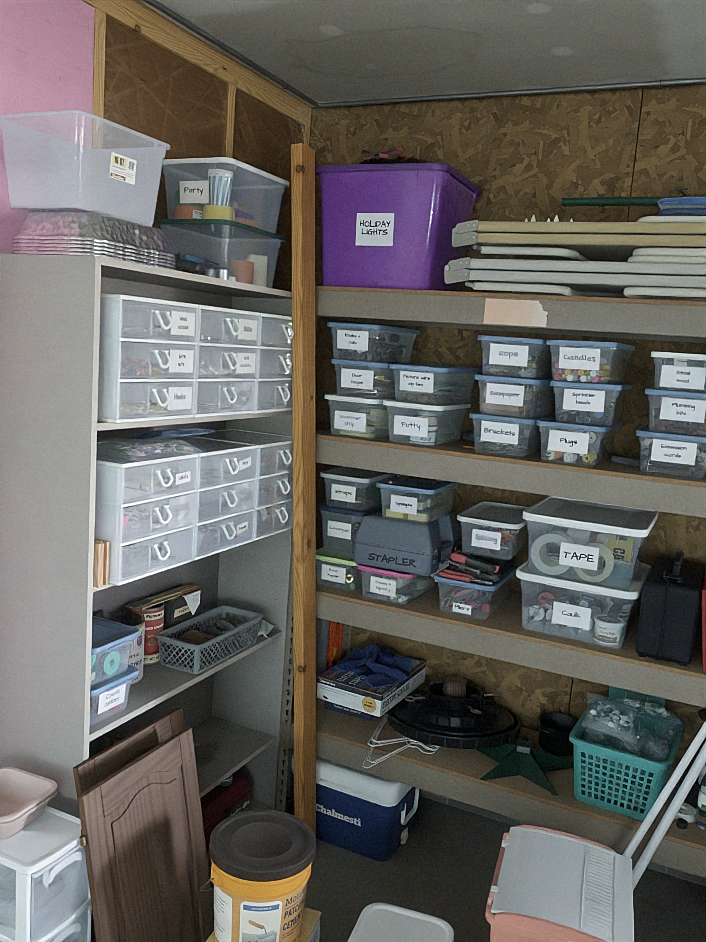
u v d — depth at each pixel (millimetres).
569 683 2962
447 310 2508
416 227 2567
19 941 1770
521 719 3056
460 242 2291
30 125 2000
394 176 2566
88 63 2138
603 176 2730
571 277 2171
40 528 2000
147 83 2358
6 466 2028
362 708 2854
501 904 1760
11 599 2071
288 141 3065
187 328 2133
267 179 2557
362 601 2743
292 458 2684
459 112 2916
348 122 3102
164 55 2409
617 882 1876
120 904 1944
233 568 2952
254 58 2659
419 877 2765
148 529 2118
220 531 2581
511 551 2689
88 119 2163
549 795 2561
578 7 2101
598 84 2664
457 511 3078
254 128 2862
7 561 2062
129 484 2147
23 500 2015
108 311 1916
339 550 2916
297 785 2782
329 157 3151
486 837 3024
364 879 2734
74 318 1883
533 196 2835
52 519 1980
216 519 2332
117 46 2242
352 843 2863
